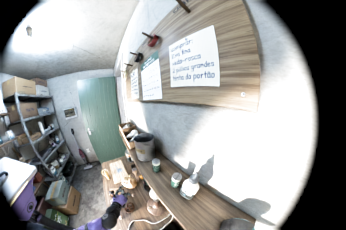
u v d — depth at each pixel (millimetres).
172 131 304
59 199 340
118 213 209
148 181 251
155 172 293
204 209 117
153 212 294
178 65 185
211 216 91
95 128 1408
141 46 314
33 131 500
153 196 246
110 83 1385
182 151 275
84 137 1496
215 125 156
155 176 272
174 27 136
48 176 513
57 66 581
